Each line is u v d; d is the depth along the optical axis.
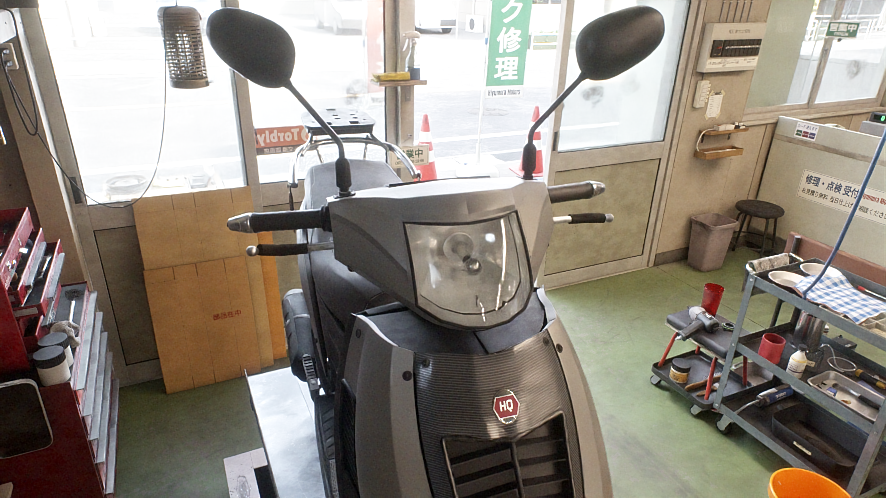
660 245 4.145
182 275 2.694
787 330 2.607
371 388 0.836
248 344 2.902
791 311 3.667
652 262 4.185
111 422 2.205
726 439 2.614
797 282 2.321
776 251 4.294
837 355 2.441
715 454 2.529
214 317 2.800
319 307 1.505
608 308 3.638
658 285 3.936
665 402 2.832
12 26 1.895
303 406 2.047
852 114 4.507
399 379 0.815
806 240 2.832
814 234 4.022
